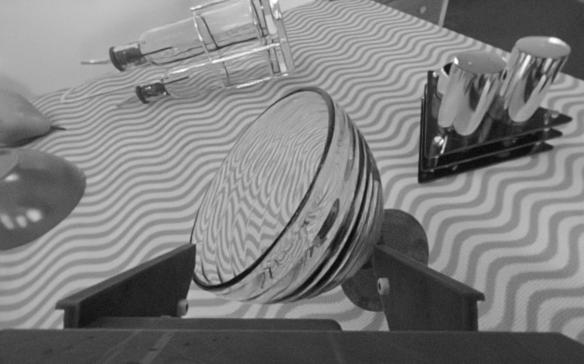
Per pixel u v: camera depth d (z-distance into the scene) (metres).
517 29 2.022
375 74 0.452
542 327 0.218
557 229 0.265
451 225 0.278
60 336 0.050
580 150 0.319
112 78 0.530
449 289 0.076
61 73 0.510
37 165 0.323
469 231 0.272
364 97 0.418
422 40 0.503
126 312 0.079
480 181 0.306
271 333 0.052
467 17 2.208
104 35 0.510
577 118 0.349
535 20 2.075
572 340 0.051
